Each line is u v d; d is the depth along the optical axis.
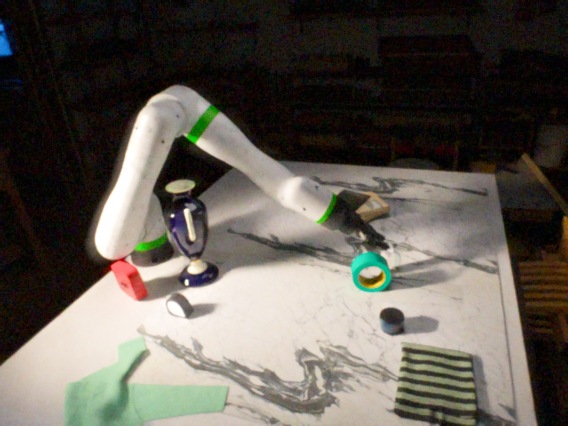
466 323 1.125
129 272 1.259
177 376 1.036
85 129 3.937
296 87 4.566
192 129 1.228
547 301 1.356
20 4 3.200
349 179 2.016
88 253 3.111
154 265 1.477
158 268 1.466
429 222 1.609
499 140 3.604
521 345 1.046
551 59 3.382
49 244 3.271
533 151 3.619
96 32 3.922
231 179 2.125
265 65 4.567
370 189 1.903
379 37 3.953
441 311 1.173
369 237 1.227
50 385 1.037
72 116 3.726
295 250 1.502
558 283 1.418
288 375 1.016
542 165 3.559
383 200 1.798
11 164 4.128
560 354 1.235
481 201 1.728
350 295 1.263
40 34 3.382
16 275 2.914
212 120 1.229
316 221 1.236
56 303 2.604
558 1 3.426
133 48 3.999
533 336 1.384
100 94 3.651
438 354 1.021
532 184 2.572
